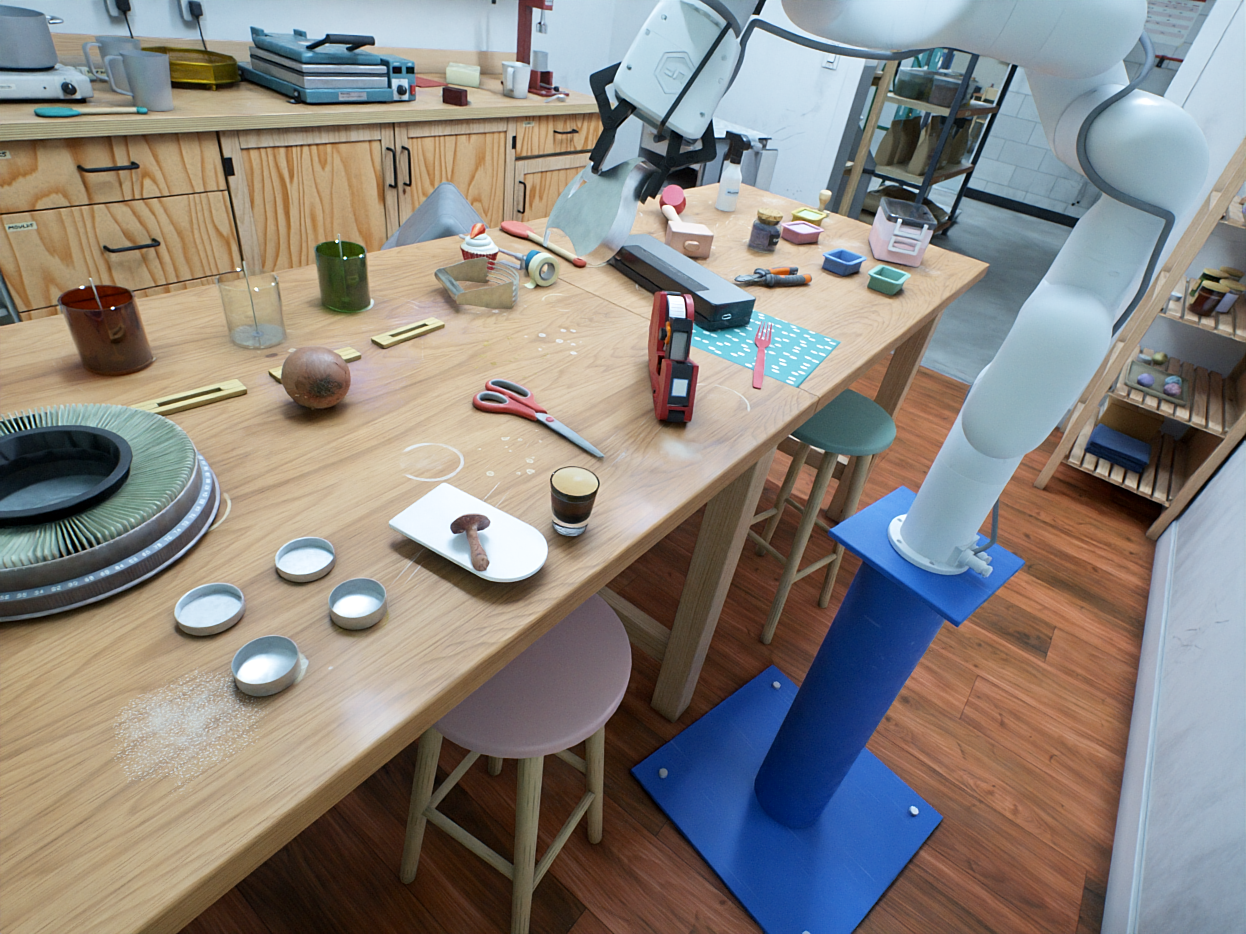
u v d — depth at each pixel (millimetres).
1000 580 986
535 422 871
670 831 1380
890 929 1293
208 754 474
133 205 1809
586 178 725
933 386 3283
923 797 1525
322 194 2204
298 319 996
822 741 1233
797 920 1268
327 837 1275
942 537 959
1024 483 2683
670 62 648
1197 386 2536
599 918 1234
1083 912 1373
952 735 1671
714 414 955
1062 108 741
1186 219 2580
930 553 980
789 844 1380
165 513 585
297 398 789
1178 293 2328
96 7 2021
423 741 979
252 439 758
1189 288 2484
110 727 479
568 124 2920
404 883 1230
